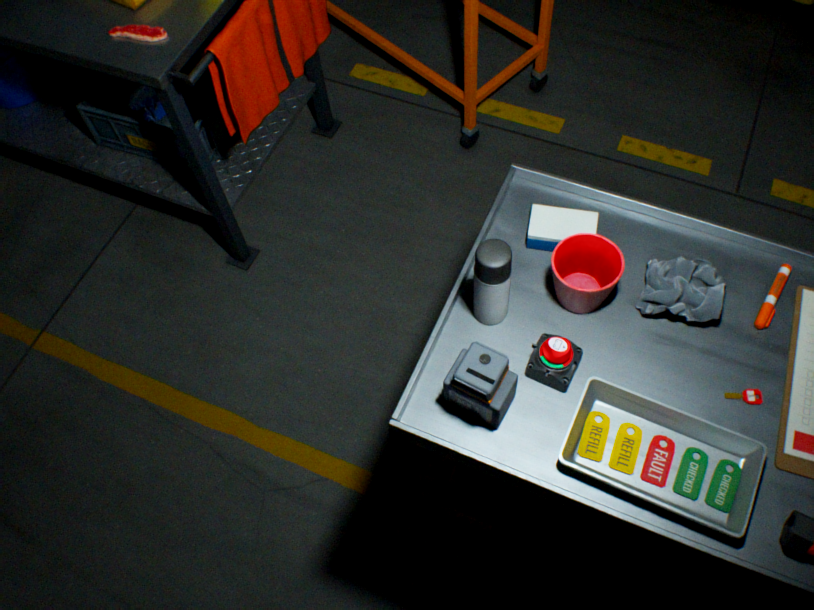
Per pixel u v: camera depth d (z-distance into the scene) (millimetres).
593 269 1214
